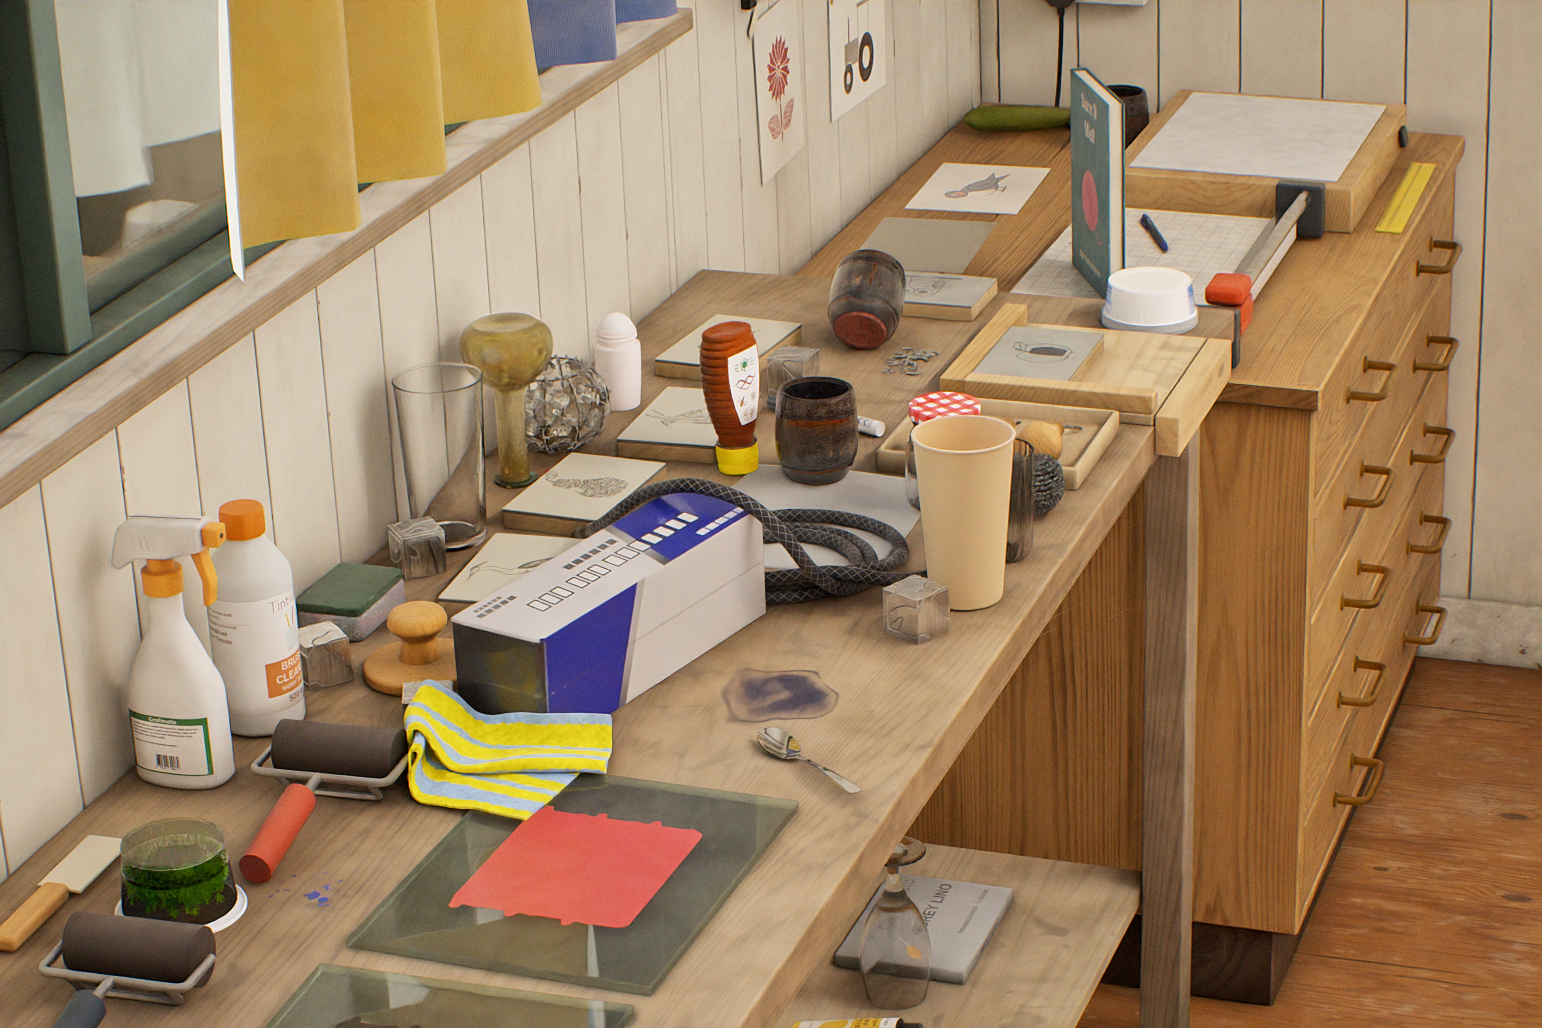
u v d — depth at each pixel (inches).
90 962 93.90
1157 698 148.30
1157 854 151.61
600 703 108.66
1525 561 189.75
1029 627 115.73
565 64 126.69
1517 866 170.77
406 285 122.78
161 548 102.73
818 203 165.29
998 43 188.20
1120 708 155.05
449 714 106.47
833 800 103.12
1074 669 155.06
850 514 122.39
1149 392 130.36
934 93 181.44
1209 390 134.77
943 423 115.38
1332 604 155.64
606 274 140.69
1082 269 155.53
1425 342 175.12
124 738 107.16
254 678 107.95
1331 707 158.61
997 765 158.65
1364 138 170.68
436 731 105.71
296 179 107.63
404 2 111.59
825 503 124.79
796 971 95.52
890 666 111.67
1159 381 133.71
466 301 127.88
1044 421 130.91
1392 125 173.16
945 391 133.07
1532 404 185.65
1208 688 153.01
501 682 106.83
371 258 119.81
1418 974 161.54
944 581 115.09
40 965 93.47
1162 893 152.36
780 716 108.63
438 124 113.58
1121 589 152.48
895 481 126.41
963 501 113.29
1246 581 150.09
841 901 98.80
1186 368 135.22
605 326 133.43
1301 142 170.32
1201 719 153.80
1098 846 158.54
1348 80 181.61
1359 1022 157.83
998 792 159.25
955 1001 144.78
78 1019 90.41
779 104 157.99
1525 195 180.72
